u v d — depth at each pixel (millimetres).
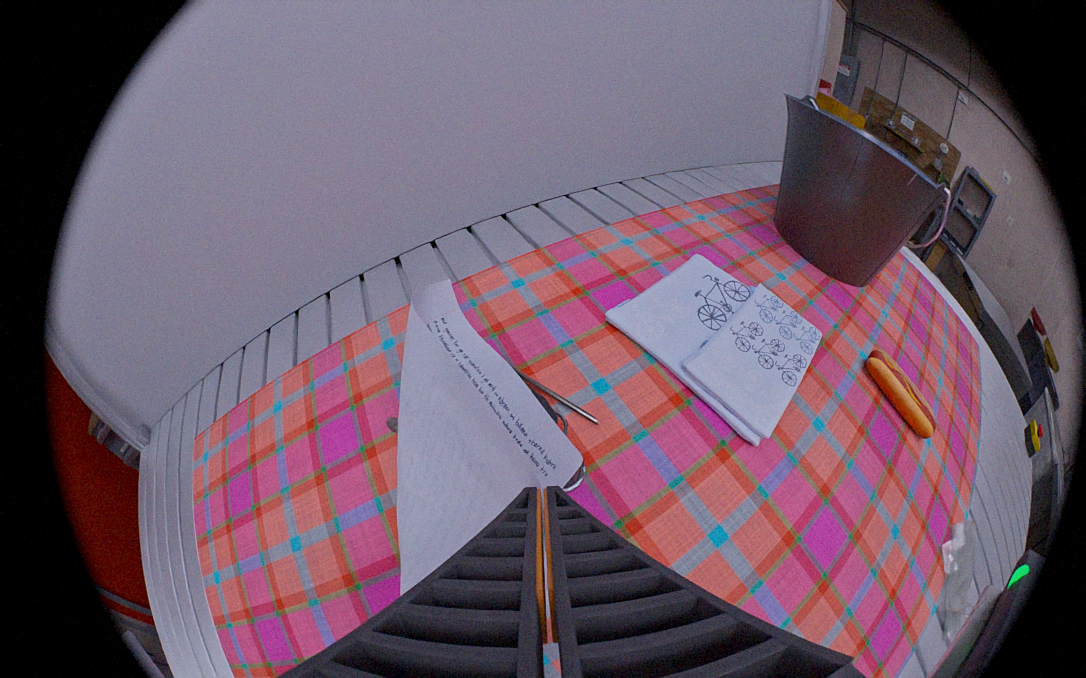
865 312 354
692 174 582
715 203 503
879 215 263
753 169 648
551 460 201
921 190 188
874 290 388
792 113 301
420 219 400
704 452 252
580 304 350
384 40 193
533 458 209
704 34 339
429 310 265
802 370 275
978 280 614
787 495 223
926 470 206
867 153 216
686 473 242
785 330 311
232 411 268
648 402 281
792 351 291
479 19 224
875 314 353
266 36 95
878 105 1553
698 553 204
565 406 280
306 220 297
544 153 425
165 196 122
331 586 179
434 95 281
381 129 278
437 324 271
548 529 70
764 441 254
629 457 252
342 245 354
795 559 190
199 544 160
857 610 145
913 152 1495
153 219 121
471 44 249
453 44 239
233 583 151
